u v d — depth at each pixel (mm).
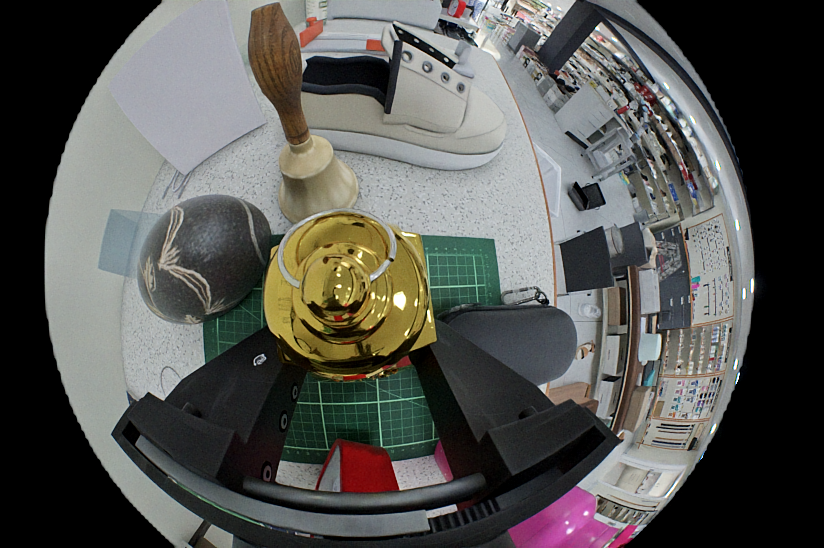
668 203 1319
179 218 67
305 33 187
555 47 1572
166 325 118
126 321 96
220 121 131
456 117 136
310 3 176
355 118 147
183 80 58
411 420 148
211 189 154
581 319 1195
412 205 190
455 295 177
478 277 185
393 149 180
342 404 141
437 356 73
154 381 97
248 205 100
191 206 74
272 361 57
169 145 99
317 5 188
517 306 154
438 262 180
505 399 51
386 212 184
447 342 84
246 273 100
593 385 1123
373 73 147
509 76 1841
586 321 1207
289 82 62
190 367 118
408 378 155
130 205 102
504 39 2476
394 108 125
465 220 198
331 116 145
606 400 882
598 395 981
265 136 177
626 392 703
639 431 1159
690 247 1013
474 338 122
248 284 107
